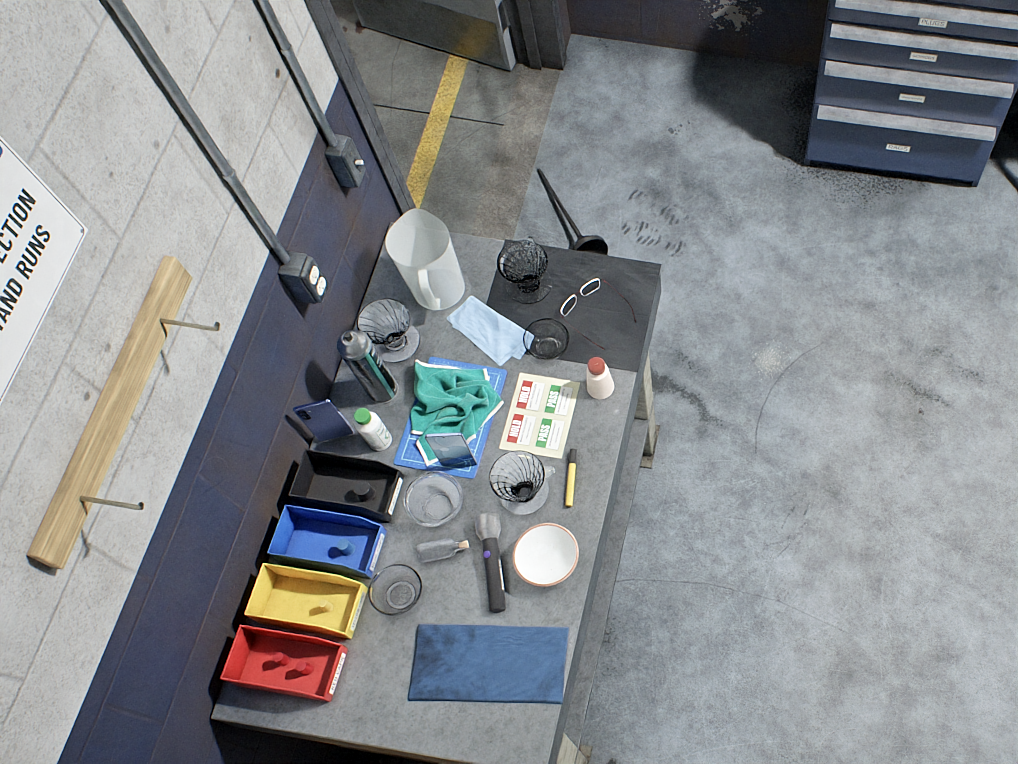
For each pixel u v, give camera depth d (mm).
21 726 1460
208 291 1742
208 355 1772
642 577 3009
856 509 3098
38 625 1459
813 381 3276
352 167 2112
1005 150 3647
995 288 3417
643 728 2835
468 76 3775
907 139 3398
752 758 2805
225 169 1705
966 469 3153
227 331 1819
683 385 3269
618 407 2236
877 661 2913
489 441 2201
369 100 2217
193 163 1646
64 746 1561
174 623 1803
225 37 1680
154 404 1643
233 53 1709
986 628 2954
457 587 2070
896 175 3604
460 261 2387
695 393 3257
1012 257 3467
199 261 1703
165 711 1821
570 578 2078
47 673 1495
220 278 1771
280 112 1883
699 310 3382
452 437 2037
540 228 3510
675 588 2996
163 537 1726
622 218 3529
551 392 2247
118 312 1521
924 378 3281
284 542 2082
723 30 3715
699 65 3802
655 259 3462
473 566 2088
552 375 2267
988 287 3419
